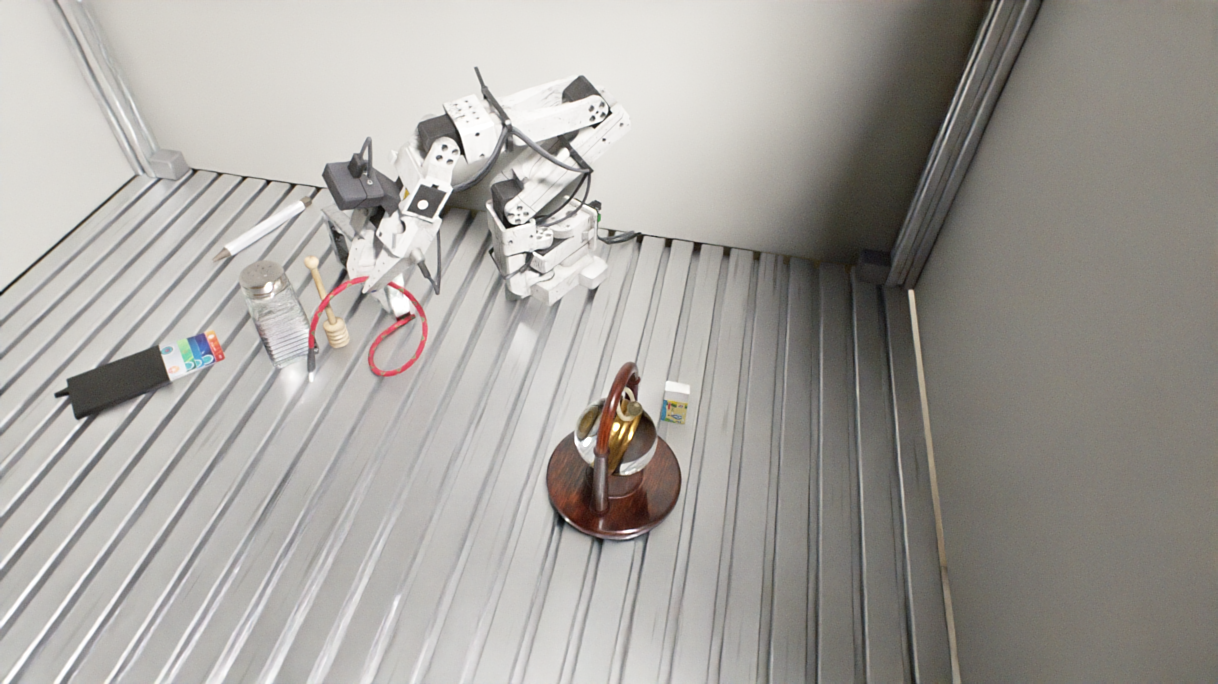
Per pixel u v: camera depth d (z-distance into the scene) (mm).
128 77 855
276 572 574
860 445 651
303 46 775
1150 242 376
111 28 812
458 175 852
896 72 660
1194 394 325
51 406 672
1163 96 386
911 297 1013
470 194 868
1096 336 412
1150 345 362
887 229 778
